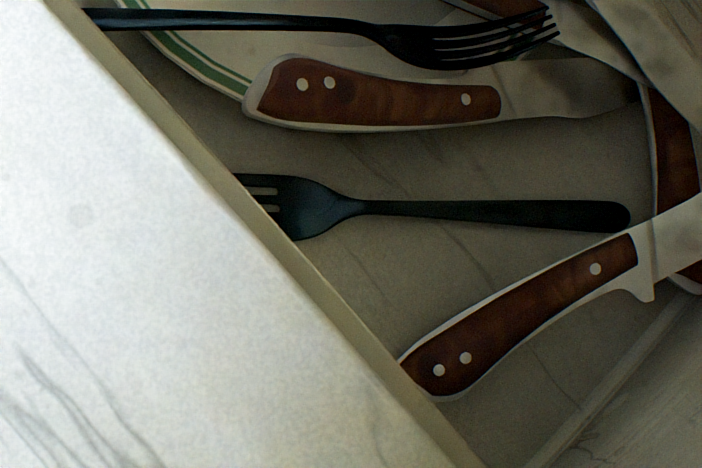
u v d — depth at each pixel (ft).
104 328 0.947
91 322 0.948
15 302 0.950
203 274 0.957
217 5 1.536
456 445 1.030
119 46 1.575
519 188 1.549
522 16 1.459
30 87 0.983
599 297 1.523
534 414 1.492
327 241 1.531
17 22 0.993
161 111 1.083
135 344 0.945
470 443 1.483
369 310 1.515
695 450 1.139
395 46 1.456
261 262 0.959
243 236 0.963
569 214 1.527
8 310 0.948
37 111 0.979
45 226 0.962
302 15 1.470
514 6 1.470
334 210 1.516
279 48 1.524
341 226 1.535
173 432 0.932
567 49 1.589
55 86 0.983
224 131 1.556
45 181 0.968
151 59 1.572
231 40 1.520
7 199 0.965
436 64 1.444
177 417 0.935
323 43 1.534
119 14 1.484
